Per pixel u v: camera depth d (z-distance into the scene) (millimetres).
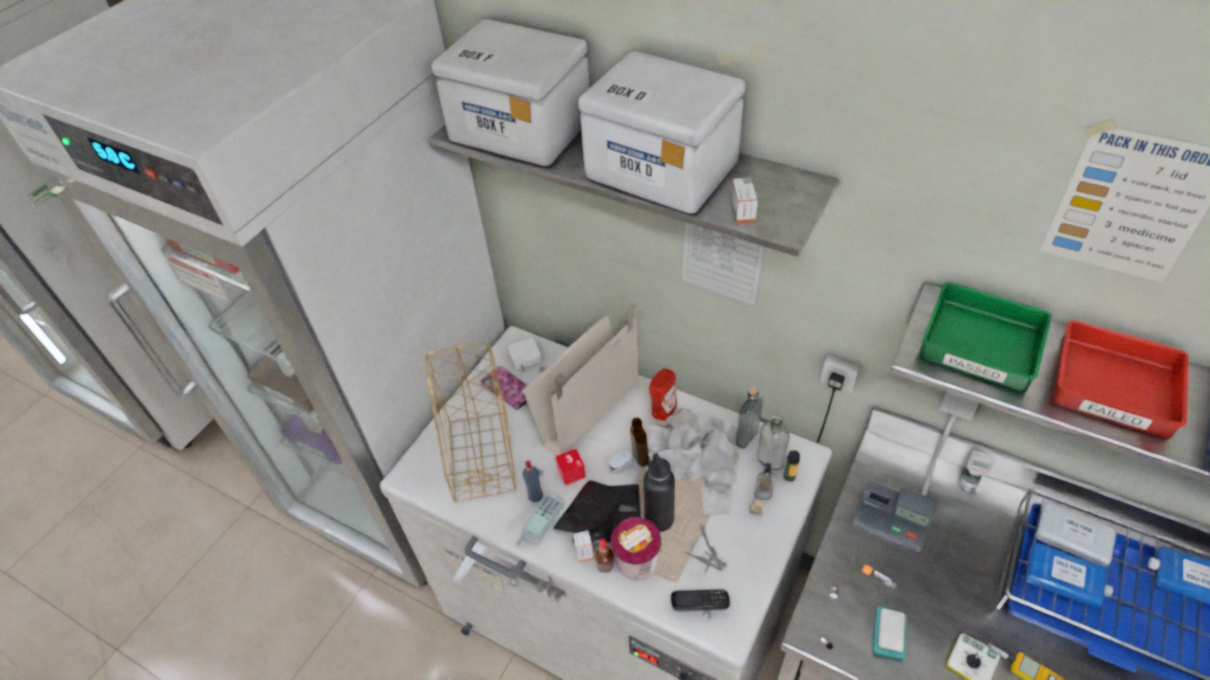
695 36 1572
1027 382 1479
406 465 2103
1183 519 1806
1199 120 1249
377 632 2693
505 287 2488
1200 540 1812
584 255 2197
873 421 2067
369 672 2606
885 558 1867
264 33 1640
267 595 2796
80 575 2873
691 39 1581
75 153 1567
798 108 1572
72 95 1507
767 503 1988
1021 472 1937
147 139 1398
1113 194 1390
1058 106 1335
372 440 2085
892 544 1890
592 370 2014
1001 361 1552
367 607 2753
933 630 1751
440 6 1833
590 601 1916
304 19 1674
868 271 1764
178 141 1391
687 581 1861
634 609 1823
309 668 2622
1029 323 1604
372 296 1890
